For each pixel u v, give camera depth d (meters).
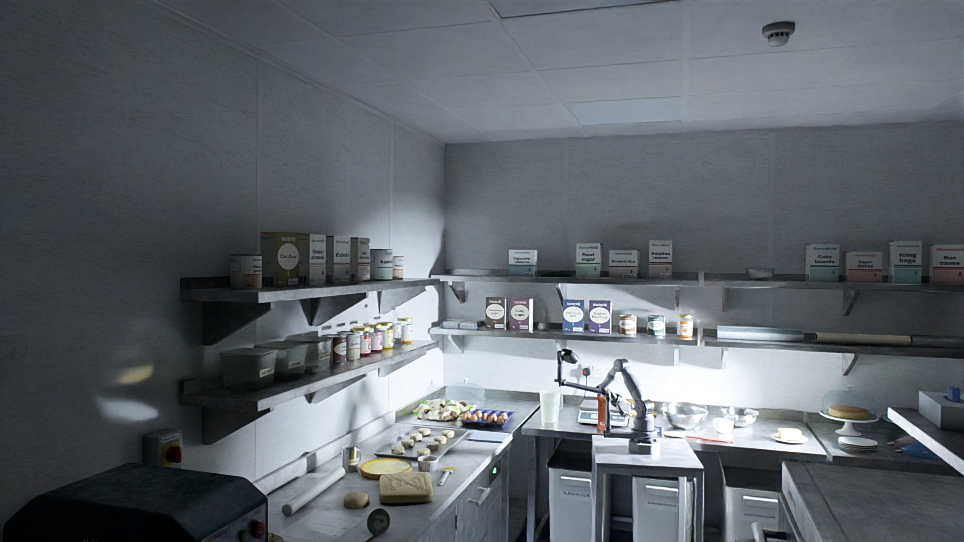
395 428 3.612
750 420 3.669
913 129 3.688
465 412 3.927
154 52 2.039
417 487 2.571
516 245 4.382
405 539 2.193
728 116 3.577
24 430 1.653
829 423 3.811
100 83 1.852
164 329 2.095
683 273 4.047
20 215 1.635
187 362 2.195
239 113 2.432
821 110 3.414
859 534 0.981
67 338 1.765
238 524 1.514
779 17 2.116
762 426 3.739
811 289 3.853
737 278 3.954
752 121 3.701
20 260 1.636
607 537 3.869
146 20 2.007
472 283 4.477
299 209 2.821
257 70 2.527
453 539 2.730
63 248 1.749
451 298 4.524
